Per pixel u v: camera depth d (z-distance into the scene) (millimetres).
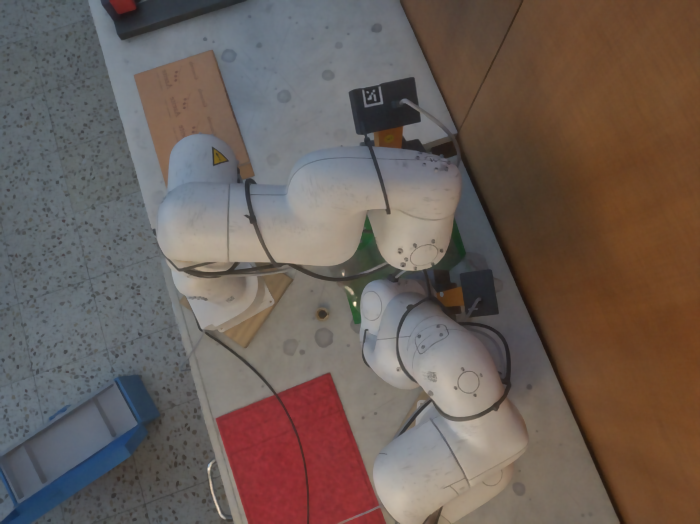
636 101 502
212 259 444
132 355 1813
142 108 1036
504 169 865
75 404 1625
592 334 759
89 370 1804
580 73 573
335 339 947
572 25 558
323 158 419
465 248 981
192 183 436
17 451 1620
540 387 922
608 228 624
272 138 1017
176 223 414
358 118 473
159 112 1031
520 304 956
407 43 1059
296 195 423
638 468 762
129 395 1639
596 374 792
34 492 1566
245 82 1045
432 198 430
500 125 821
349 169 414
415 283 704
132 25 1054
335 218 423
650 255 563
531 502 880
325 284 970
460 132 1009
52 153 1990
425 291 702
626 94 512
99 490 1716
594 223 651
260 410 917
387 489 463
